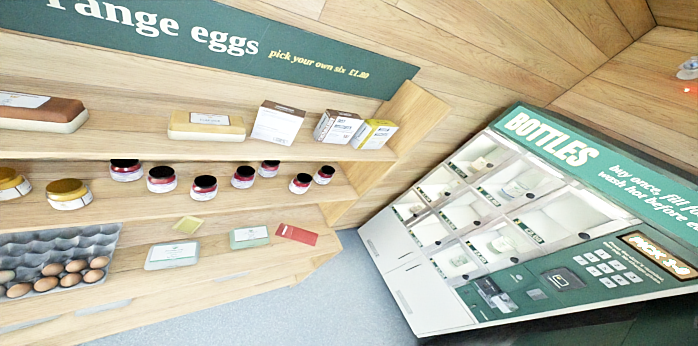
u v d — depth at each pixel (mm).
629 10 982
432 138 1343
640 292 813
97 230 857
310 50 639
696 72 1031
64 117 426
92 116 510
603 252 886
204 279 847
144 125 541
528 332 1062
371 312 1665
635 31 1120
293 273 1271
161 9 469
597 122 1282
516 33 883
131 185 711
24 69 507
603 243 891
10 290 630
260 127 622
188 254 840
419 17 703
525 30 885
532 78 1168
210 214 1066
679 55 1077
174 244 852
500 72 1047
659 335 671
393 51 773
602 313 960
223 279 1093
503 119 1199
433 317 1464
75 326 848
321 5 591
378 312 1682
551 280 994
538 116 1079
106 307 876
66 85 557
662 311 795
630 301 830
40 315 644
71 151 422
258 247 1015
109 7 443
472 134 1466
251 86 712
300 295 1599
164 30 499
